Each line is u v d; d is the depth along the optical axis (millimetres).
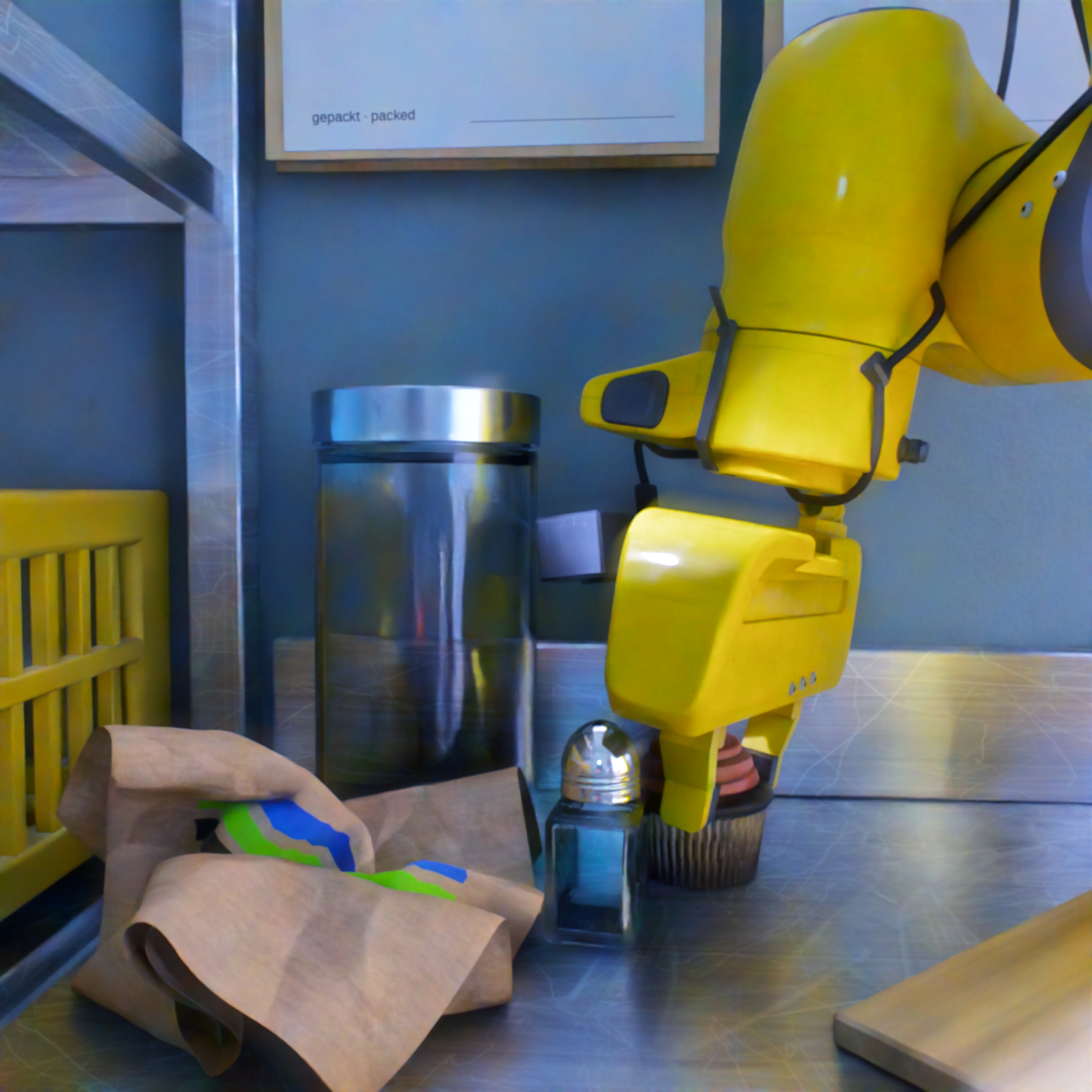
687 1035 311
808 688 459
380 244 567
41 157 516
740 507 563
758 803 425
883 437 396
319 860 347
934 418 553
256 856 302
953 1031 294
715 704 356
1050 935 357
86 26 570
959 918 397
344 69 521
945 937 380
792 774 549
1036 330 378
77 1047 302
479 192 562
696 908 405
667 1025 317
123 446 582
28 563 590
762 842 480
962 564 557
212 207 519
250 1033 311
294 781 331
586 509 568
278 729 566
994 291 387
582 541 409
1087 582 553
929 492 556
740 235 409
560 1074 290
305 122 524
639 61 512
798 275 391
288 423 576
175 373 578
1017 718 540
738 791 426
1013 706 540
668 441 454
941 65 387
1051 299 357
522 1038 309
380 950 289
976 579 557
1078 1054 282
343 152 525
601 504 567
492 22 516
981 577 557
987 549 556
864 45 383
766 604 394
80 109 391
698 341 559
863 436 391
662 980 346
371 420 420
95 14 569
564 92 515
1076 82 510
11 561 415
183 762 318
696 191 554
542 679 555
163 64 568
